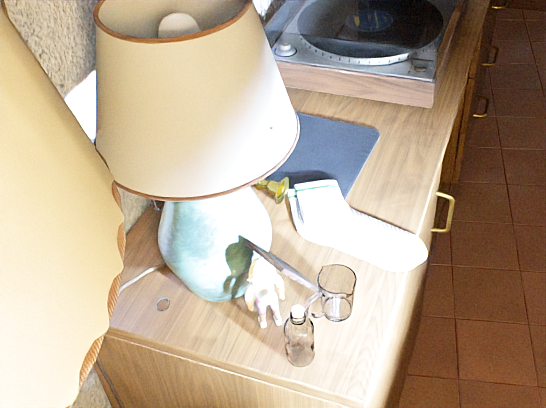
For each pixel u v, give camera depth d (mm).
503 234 2089
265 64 716
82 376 242
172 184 714
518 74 2759
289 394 879
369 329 906
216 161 706
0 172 213
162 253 905
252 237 878
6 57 238
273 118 736
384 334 899
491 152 2393
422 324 1855
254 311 943
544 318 1842
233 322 931
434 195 1229
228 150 706
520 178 2279
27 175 230
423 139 1210
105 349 989
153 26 812
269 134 734
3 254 212
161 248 903
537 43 2931
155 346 925
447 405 1667
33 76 267
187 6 801
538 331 1812
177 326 932
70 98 890
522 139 2437
